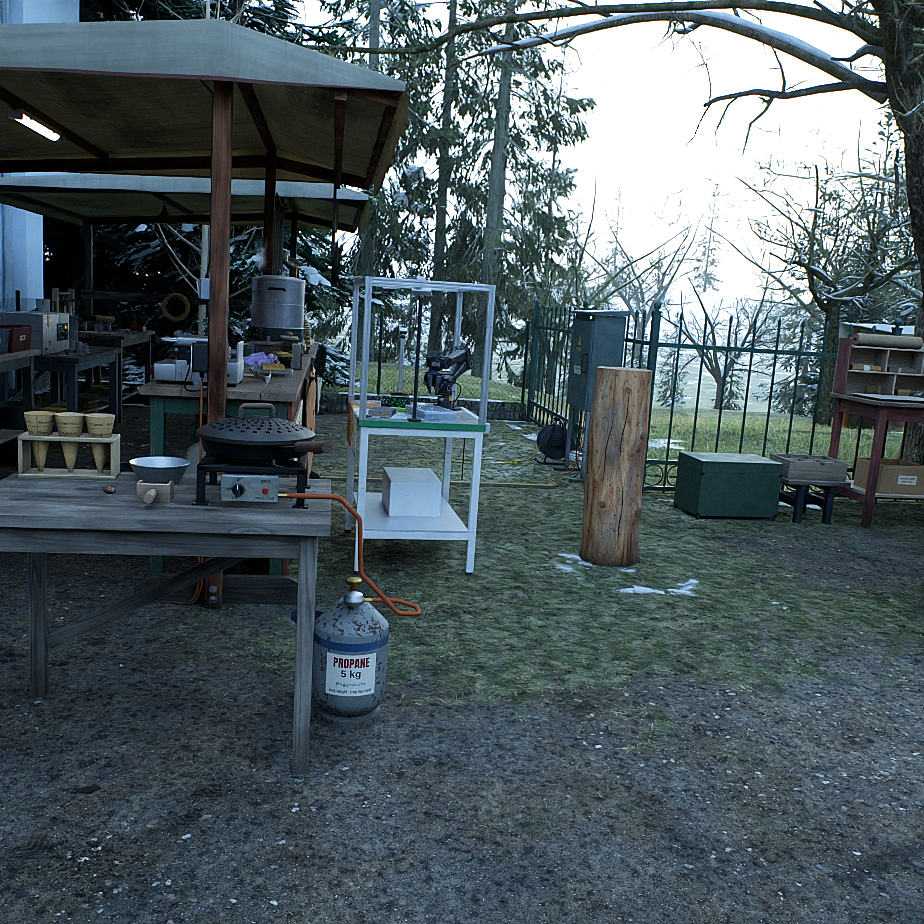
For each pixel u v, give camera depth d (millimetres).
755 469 6046
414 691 3087
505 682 3211
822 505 6209
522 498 6343
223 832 2209
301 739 2487
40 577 2790
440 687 3121
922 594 4628
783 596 4451
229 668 3175
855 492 6253
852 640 3879
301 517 2409
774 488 6098
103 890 1966
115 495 2519
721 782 2607
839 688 3348
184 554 2357
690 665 3474
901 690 3355
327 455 7579
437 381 4621
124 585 3975
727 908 2044
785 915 2032
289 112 4567
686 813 2431
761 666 3501
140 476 2685
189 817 2262
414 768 2575
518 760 2660
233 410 3731
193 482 2755
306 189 6836
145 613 3653
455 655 3421
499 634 3681
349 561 4566
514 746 2744
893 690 3361
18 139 5169
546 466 7689
